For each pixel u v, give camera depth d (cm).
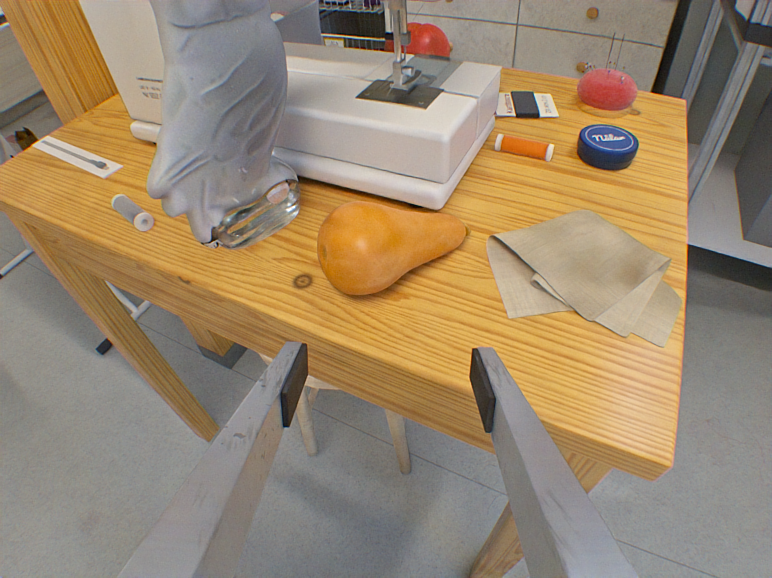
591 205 38.5
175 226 40.3
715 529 81.2
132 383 115.1
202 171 31.9
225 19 26.4
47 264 59.6
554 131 47.4
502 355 28.7
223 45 27.1
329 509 91.1
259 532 88.5
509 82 56.5
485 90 39.0
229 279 35.1
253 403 11.7
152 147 51.1
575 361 28.0
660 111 49.8
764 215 98.0
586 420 25.3
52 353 123.4
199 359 119.3
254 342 43.0
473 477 93.8
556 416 25.6
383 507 90.8
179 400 89.2
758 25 66.4
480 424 33.3
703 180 91.1
